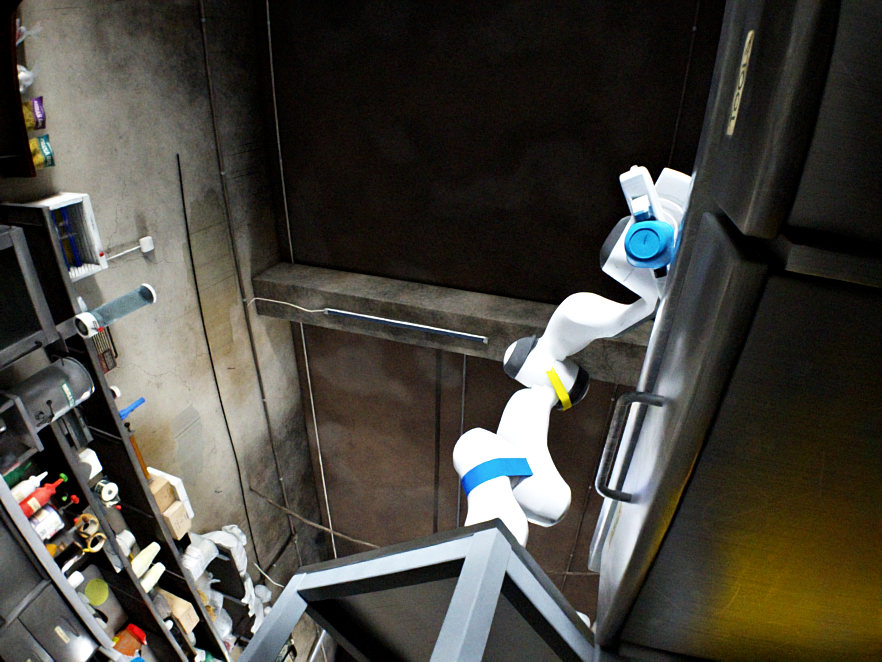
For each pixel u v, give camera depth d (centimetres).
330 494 497.8
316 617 67.7
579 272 306.4
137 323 254.5
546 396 112.5
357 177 321.6
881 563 33.5
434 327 314.1
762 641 41.4
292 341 409.8
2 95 149.8
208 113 272.9
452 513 453.3
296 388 429.4
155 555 257.0
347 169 321.1
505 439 102.5
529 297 325.1
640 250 56.2
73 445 190.4
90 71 195.7
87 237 199.5
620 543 46.2
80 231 199.3
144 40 218.7
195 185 276.0
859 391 28.2
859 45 20.1
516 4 245.5
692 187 38.7
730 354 29.2
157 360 272.9
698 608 41.6
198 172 276.1
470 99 276.8
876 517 31.8
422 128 293.3
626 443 50.7
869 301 25.7
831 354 27.8
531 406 107.4
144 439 271.9
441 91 279.4
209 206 290.5
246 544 392.0
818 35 20.2
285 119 316.9
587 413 354.8
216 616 307.0
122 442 219.8
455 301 320.2
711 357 29.7
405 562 55.5
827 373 28.4
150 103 232.7
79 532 186.3
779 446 31.8
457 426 399.6
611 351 284.5
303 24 282.7
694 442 32.9
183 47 243.2
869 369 27.4
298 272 355.1
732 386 30.9
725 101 33.5
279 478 426.0
